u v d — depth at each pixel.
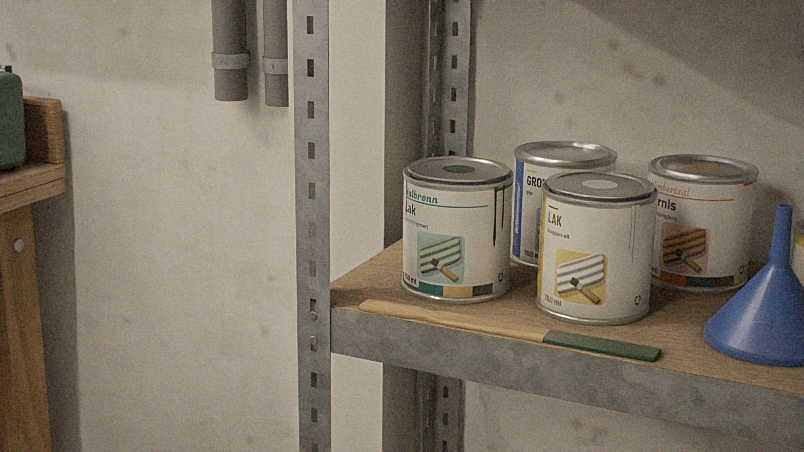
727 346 0.975
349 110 1.297
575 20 1.259
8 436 1.678
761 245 1.234
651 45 1.230
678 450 1.338
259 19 1.434
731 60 1.198
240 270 1.548
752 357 0.959
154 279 1.618
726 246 1.111
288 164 1.471
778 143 1.199
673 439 1.337
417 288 1.101
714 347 0.989
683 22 1.209
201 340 1.610
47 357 1.752
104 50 1.552
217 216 1.542
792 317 0.964
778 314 0.965
